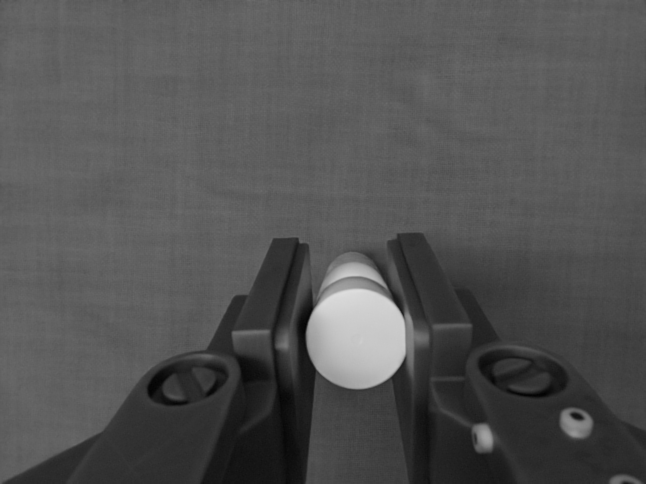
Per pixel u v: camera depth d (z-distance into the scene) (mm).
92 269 140
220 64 134
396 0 130
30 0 135
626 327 133
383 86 132
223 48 133
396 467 140
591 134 130
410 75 131
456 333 56
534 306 134
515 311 135
